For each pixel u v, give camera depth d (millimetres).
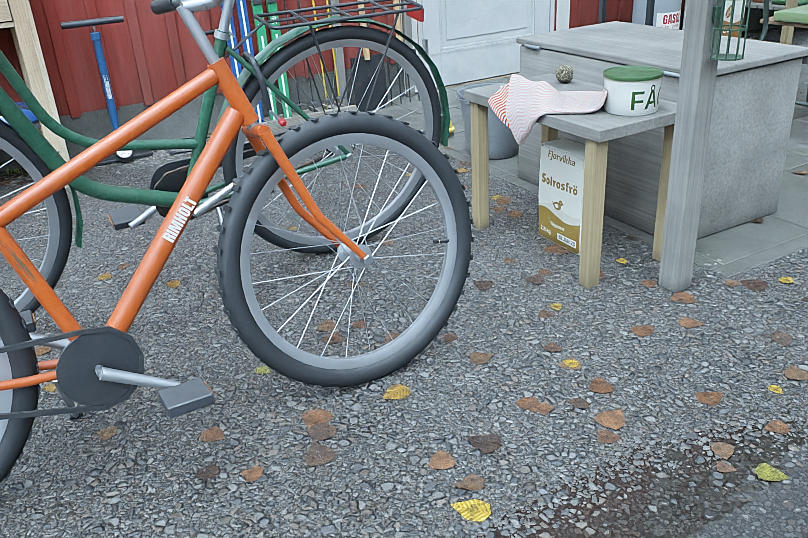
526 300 2042
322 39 2012
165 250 1441
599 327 1896
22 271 1335
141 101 3567
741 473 1403
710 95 1823
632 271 2159
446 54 4292
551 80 2388
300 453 1527
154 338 1975
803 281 2048
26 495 1462
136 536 1348
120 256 2465
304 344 1905
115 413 1687
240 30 3522
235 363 1844
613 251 2284
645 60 2223
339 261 2333
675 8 4206
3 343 1346
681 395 1626
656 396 1628
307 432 1586
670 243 2000
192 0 1380
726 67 2093
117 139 1362
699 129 1847
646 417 1566
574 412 1594
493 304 2033
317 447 1537
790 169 2842
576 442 1508
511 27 4450
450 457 1486
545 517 1333
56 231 1933
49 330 2047
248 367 1824
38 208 2924
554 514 1338
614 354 1783
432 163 1689
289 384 1749
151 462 1528
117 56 3446
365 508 1378
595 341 1838
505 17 4405
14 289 2289
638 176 2356
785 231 2344
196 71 3641
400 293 2121
